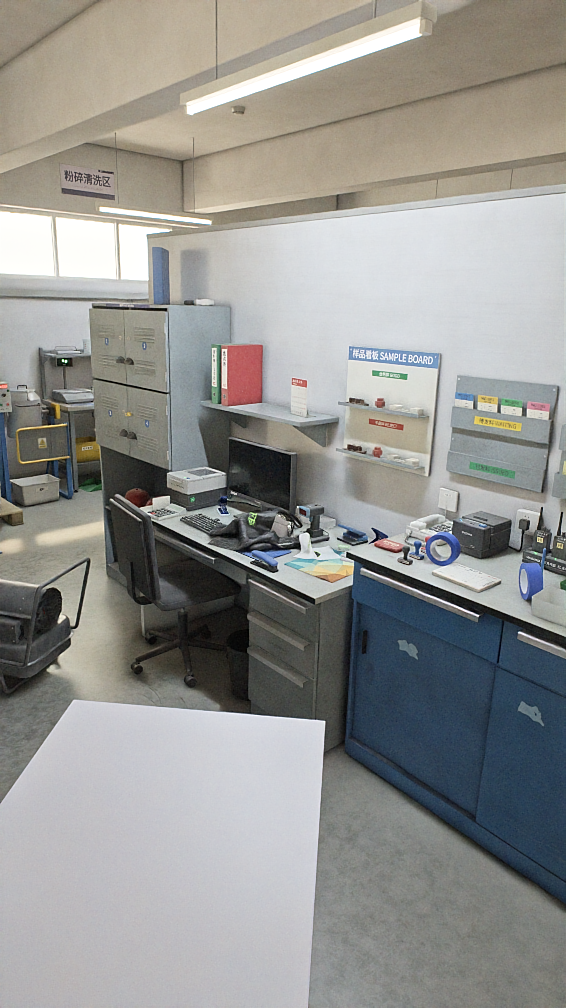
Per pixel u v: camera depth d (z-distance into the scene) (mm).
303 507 3024
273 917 916
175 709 1380
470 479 2686
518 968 1883
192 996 809
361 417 3051
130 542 3092
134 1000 803
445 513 2777
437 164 4754
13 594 3112
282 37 2451
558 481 2367
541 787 2087
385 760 2621
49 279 6489
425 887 2140
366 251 2885
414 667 2431
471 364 2592
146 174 6778
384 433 2964
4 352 6256
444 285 2622
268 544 2938
